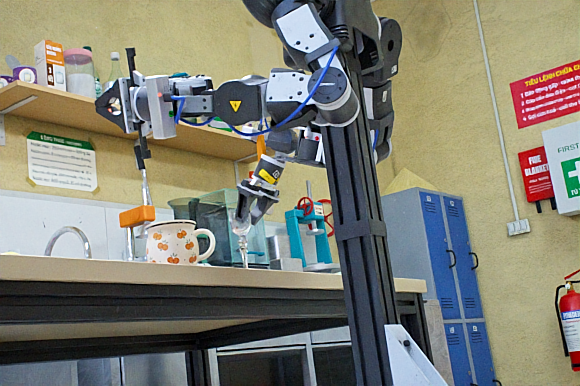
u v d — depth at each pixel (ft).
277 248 11.458
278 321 7.019
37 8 10.123
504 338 14.768
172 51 11.953
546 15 14.944
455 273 14.491
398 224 14.251
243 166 12.627
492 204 15.180
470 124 15.632
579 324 13.457
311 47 3.768
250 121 3.767
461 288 14.533
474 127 15.574
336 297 5.357
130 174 10.670
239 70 13.163
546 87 14.780
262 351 8.918
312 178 14.095
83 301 3.632
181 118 3.982
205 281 4.245
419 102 16.377
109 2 11.158
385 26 4.729
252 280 4.585
